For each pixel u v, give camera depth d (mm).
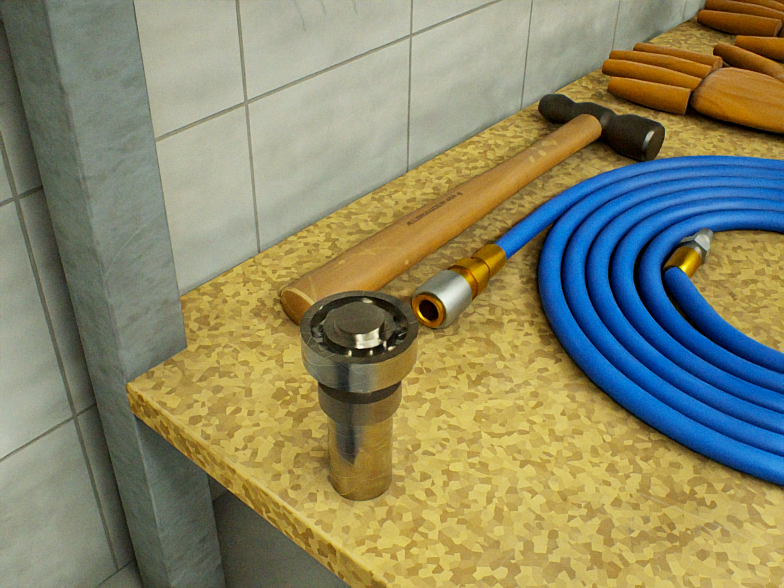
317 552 393
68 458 545
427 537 383
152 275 440
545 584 365
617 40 867
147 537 546
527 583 365
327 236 568
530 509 396
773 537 385
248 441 426
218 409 443
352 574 380
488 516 392
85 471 561
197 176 531
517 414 443
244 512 669
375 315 355
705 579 367
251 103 540
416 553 376
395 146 667
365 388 345
